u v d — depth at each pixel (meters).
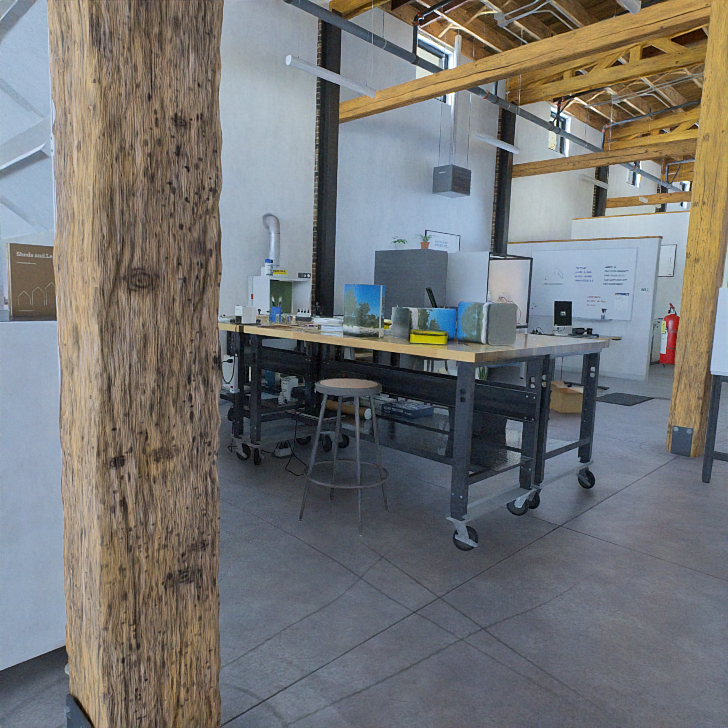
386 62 7.974
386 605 2.208
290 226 7.104
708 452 3.849
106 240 1.104
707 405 4.530
